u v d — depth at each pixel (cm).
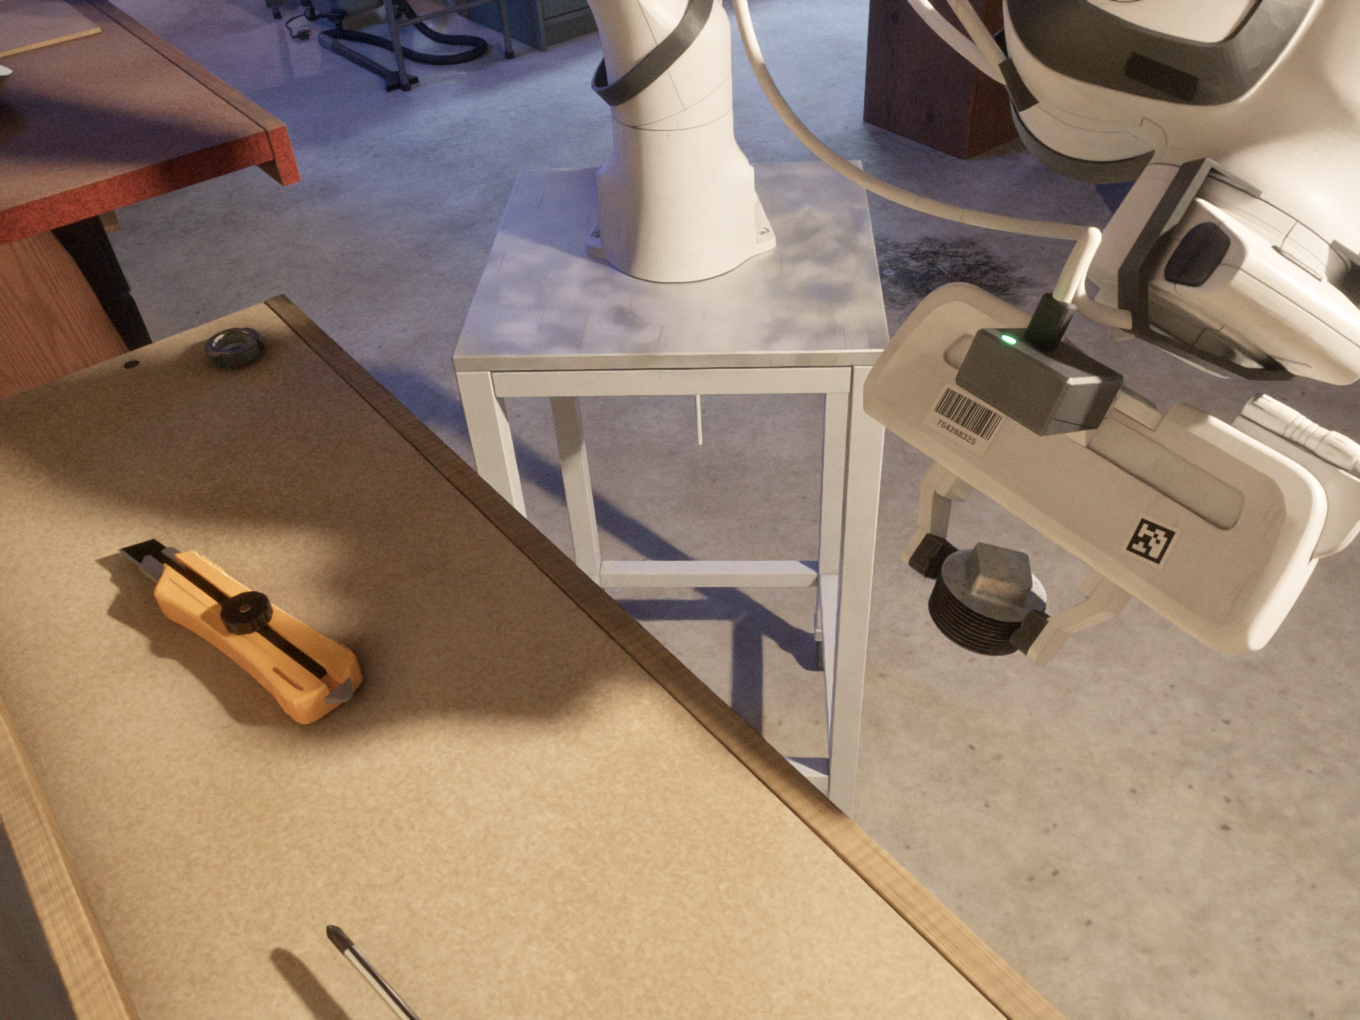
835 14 403.6
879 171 306.3
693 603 187.8
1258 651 173.7
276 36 418.3
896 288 260.0
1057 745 162.6
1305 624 177.3
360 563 63.6
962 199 291.4
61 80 102.3
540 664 57.2
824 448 147.3
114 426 74.9
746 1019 43.1
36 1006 60.5
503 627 59.3
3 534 67.1
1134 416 44.6
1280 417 43.2
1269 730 162.6
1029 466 47.5
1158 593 43.7
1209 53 40.8
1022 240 273.7
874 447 102.9
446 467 69.7
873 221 285.0
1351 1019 131.6
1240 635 41.8
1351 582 183.5
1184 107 42.6
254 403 76.1
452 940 46.2
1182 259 41.0
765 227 111.8
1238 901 143.3
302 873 48.9
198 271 284.2
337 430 73.3
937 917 45.8
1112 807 154.5
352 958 43.9
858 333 98.2
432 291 270.3
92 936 44.5
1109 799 155.4
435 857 49.1
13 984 58.4
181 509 68.0
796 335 98.5
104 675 58.2
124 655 59.2
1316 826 150.6
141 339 185.6
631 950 45.5
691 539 199.6
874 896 46.7
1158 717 165.4
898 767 161.2
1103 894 145.0
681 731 53.6
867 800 157.4
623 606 188.2
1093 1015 133.5
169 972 45.8
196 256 290.3
